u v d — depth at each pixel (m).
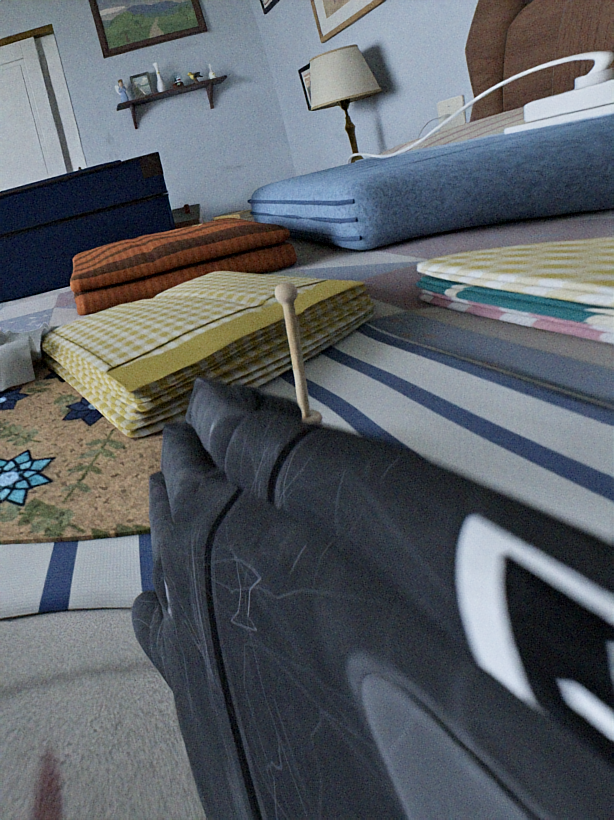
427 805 0.052
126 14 2.860
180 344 0.370
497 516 0.054
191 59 2.863
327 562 0.059
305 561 0.060
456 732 0.052
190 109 2.896
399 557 0.055
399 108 1.716
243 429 0.077
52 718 0.163
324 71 1.745
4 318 0.870
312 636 0.057
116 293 0.695
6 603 0.199
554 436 0.246
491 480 0.219
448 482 0.057
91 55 2.917
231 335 0.354
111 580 0.198
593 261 0.344
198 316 0.419
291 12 2.316
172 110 2.907
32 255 1.024
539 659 0.050
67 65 2.937
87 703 0.162
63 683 0.168
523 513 0.055
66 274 1.022
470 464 0.225
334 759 0.058
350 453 0.062
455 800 0.051
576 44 1.258
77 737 0.159
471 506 0.055
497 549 0.052
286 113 2.775
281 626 0.060
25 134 3.022
